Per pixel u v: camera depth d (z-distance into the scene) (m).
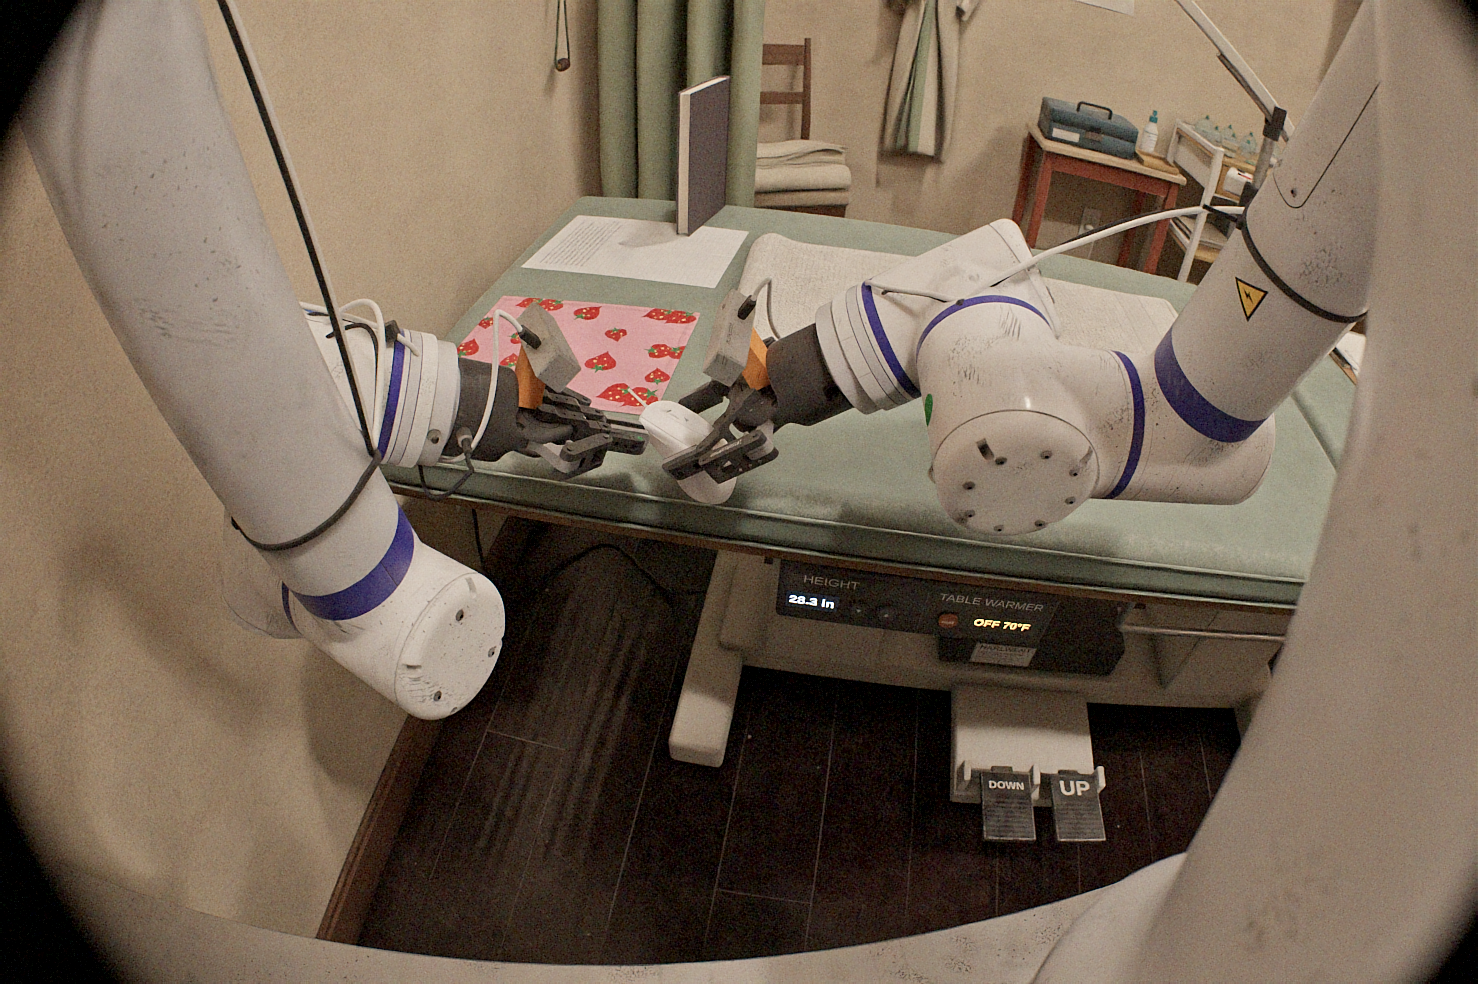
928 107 2.214
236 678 0.675
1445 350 0.065
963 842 1.120
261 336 0.248
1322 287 0.276
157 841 0.502
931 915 1.018
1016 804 1.025
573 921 0.975
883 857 1.100
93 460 0.449
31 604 0.372
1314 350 0.309
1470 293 0.059
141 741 0.504
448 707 0.412
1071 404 0.411
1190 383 0.382
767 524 0.709
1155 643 1.305
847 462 0.734
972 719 1.220
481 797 1.122
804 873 1.074
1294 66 1.871
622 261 1.051
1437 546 0.066
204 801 0.594
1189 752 1.242
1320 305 0.284
